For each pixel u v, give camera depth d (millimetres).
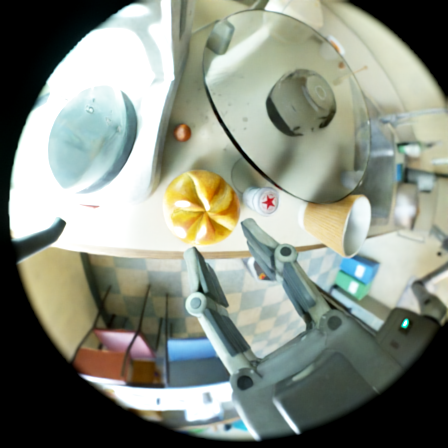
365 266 1579
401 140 513
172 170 181
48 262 362
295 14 105
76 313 484
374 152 562
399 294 1172
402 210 510
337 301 628
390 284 1352
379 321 1091
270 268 120
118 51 59
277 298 1583
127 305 957
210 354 813
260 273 1079
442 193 572
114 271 890
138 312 1004
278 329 1769
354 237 216
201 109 178
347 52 212
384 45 133
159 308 1079
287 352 51
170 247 197
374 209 583
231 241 230
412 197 456
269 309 1577
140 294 997
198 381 432
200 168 195
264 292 1480
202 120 182
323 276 1872
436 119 230
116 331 539
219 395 620
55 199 92
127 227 169
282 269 100
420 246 1046
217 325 67
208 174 169
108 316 881
